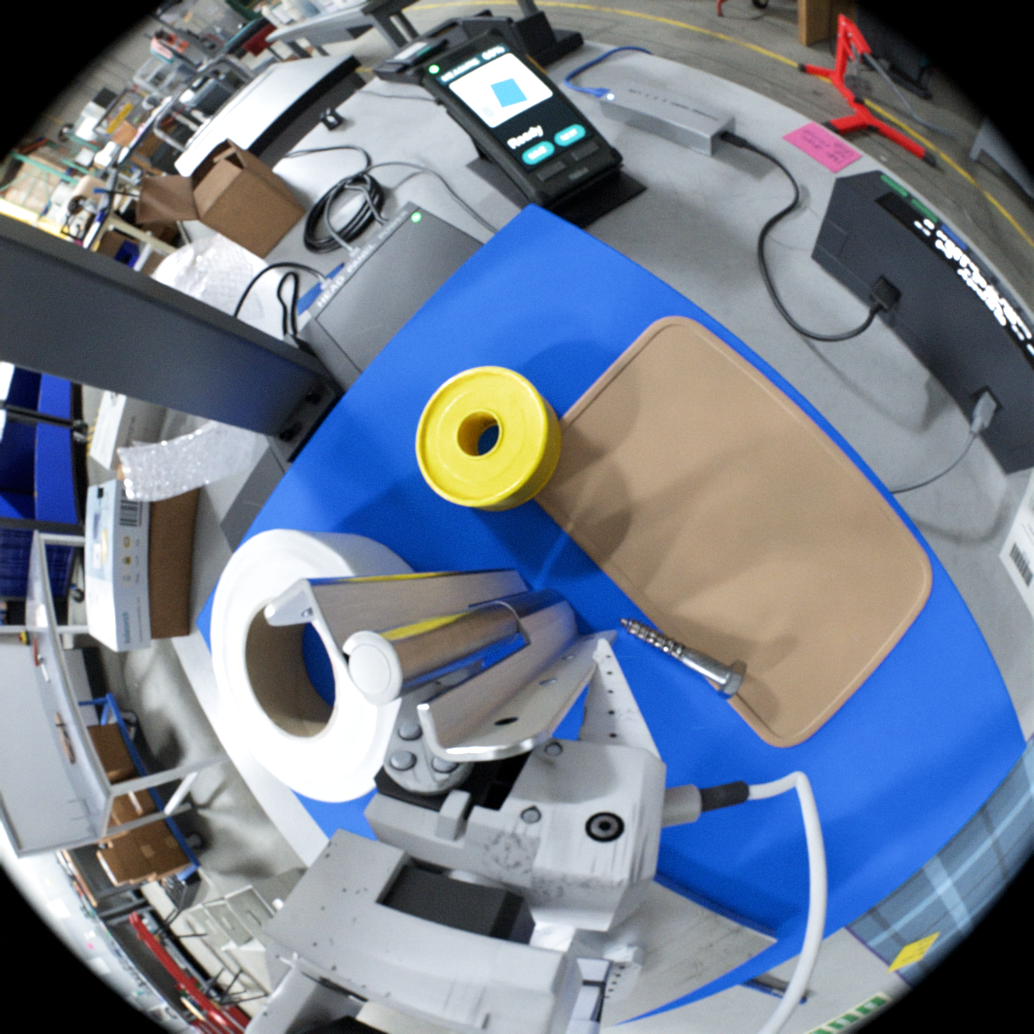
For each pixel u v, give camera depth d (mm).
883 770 152
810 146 231
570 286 235
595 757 95
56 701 1071
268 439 332
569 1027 96
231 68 1278
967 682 138
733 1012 177
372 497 265
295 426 292
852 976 139
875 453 219
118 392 174
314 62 769
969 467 188
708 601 198
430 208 348
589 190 290
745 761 183
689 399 208
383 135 393
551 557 226
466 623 121
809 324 237
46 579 1201
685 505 205
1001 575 170
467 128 248
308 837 341
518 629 154
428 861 76
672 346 212
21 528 1560
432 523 250
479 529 240
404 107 392
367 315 298
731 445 200
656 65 284
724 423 201
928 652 152
